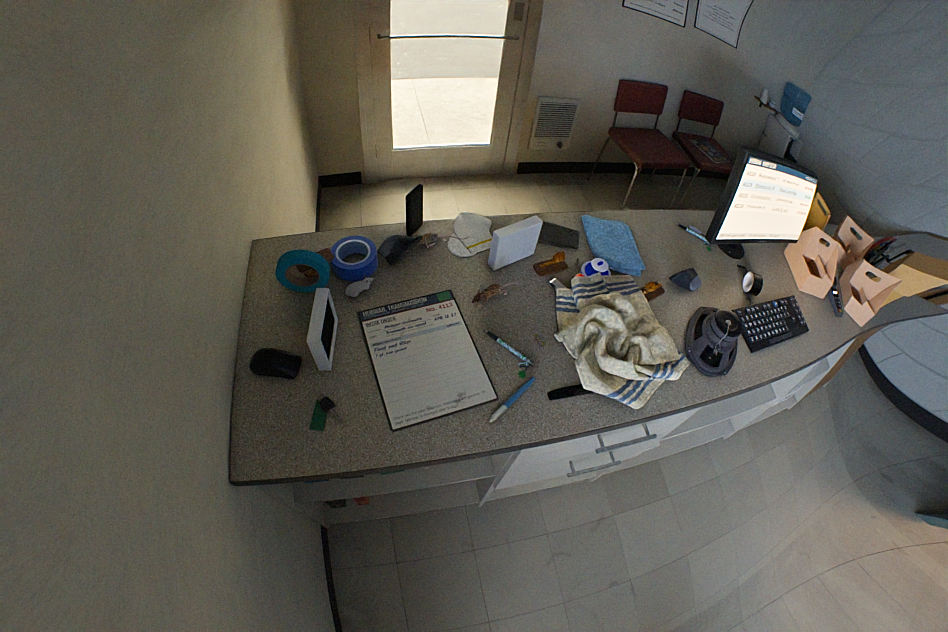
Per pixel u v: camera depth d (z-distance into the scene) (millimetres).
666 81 2369
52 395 257
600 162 2923
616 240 1172
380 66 2076
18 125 236
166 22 436
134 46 367
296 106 1874
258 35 1088
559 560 1499
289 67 1668
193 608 410
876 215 1941
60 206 279
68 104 276
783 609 1223
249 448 774
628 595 1402
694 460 1762
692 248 1212
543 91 2379
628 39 2091
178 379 604
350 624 1298
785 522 1510
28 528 215
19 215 231
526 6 1884
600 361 906
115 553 288
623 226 1211
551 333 987
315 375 882
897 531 1452
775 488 1649
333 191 2662
